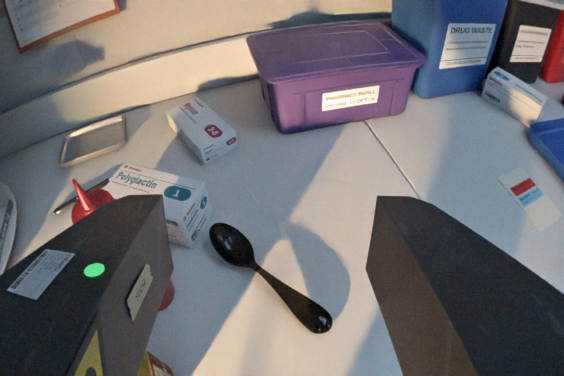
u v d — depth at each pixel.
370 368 0.328
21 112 0.572
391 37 0.577
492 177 0.496
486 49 0.576
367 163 0.530
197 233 0.448
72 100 0.607
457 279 0.059
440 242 0.072
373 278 0.095
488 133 0.569
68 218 0.488
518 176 0.492
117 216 0.080
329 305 0.383
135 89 0.645
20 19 0.444
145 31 0.591
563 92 0.685
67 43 0.542
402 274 0.073
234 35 0.658
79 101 0.615
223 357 0.346
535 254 0.394
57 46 0.538
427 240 0.073
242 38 0.639
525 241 0.410
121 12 0.544
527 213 0.441
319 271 0.413
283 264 0.423
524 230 0.423
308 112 0.554
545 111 0.621
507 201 0.461
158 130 0.618
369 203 0.478
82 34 0.544
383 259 0.087
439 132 0.573
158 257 0.087
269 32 0.601
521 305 0.050
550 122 0.553
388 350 0.339
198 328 0.370
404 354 0.067
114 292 0.058
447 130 0.576
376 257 0.093
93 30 0.548
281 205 0.484
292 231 0.455
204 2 0.587
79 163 0.575
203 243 0.449
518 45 0.590
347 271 0.411
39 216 0.493
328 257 0.425
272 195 0.497
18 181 0.558
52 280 0.055
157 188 0.434
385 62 0.507
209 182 0.521
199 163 0.550
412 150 0.545
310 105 0.544
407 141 0.560
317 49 0.544
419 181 0.499
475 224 0.439
